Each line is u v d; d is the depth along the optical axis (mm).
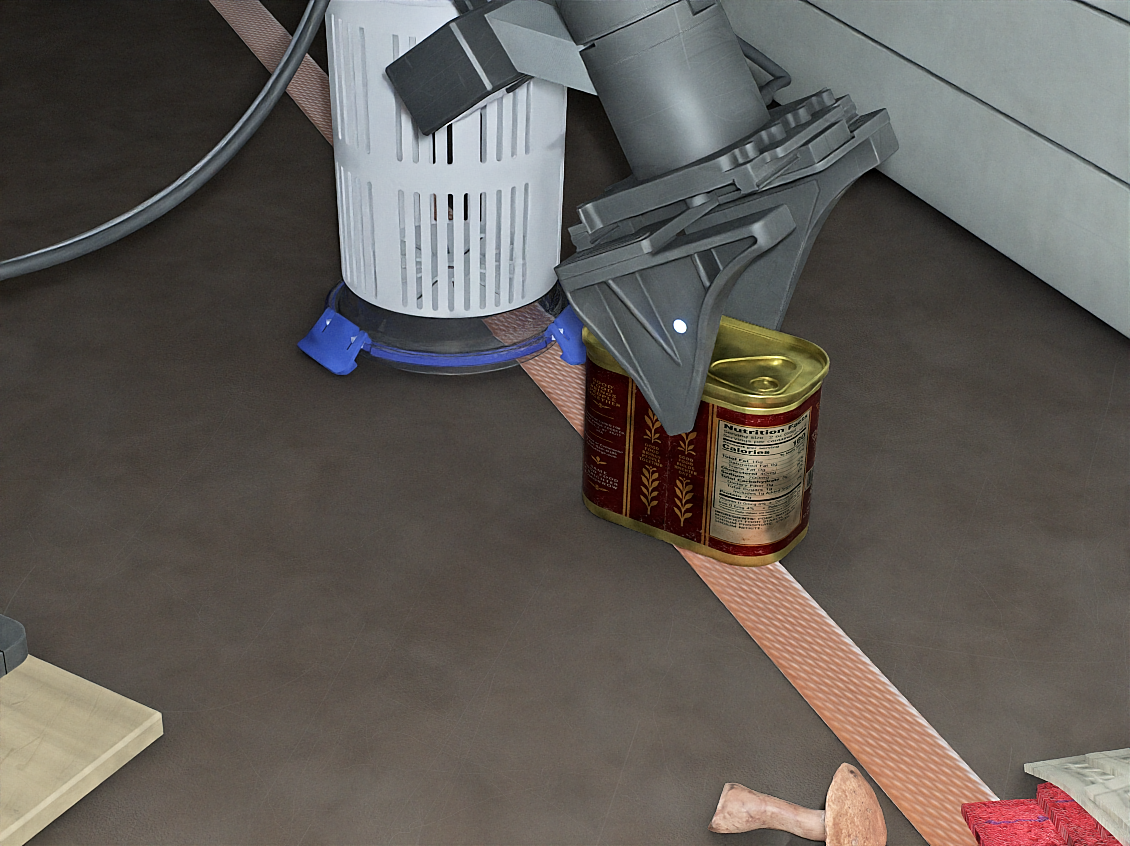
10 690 687
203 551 789
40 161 1160
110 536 797
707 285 701
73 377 919
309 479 840
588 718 697
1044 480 852
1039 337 977
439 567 781
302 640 735
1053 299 1017
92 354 940
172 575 773
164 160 1166
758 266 783
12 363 930
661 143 709
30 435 869
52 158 1165
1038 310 1005
